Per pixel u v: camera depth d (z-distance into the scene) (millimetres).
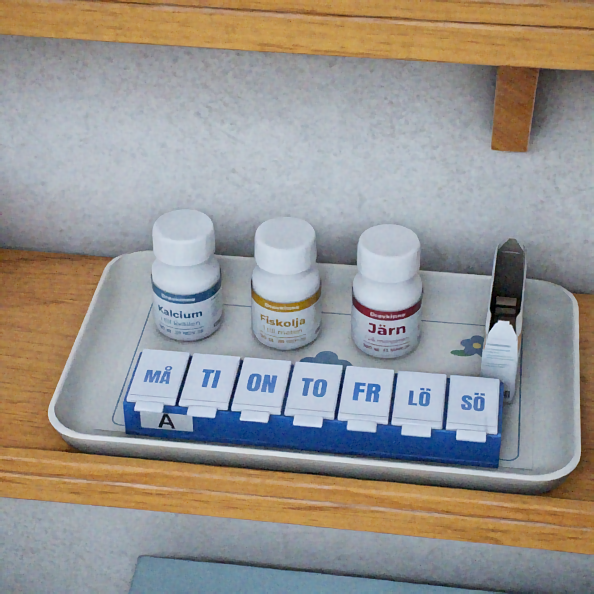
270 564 1183
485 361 877
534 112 919
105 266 1015
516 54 663
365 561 1166
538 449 864
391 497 829
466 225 973
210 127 957
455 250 986
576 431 851
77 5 679
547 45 658
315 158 959
